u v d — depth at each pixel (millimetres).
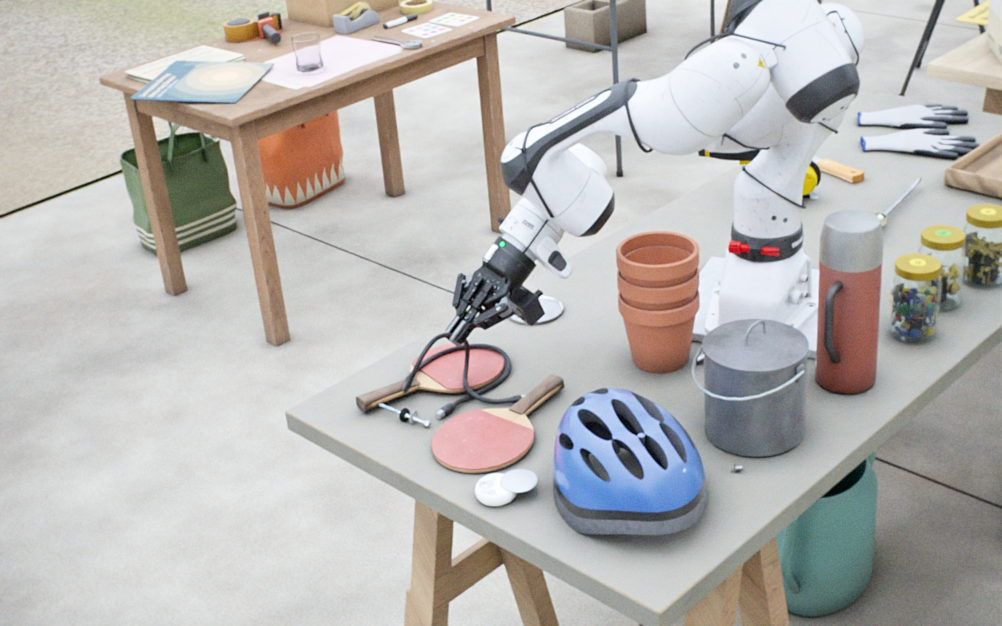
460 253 4384
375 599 2864
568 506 1770
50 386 3804
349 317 4040
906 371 2062
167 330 4057
